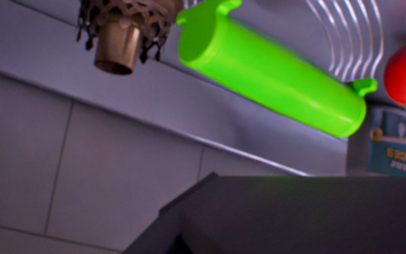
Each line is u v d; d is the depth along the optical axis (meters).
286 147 0.595
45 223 0.431
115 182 0.477
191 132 0.513
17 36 0.410
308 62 0.263
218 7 0.229
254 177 0.051
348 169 0.504
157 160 0.508
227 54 0.231
